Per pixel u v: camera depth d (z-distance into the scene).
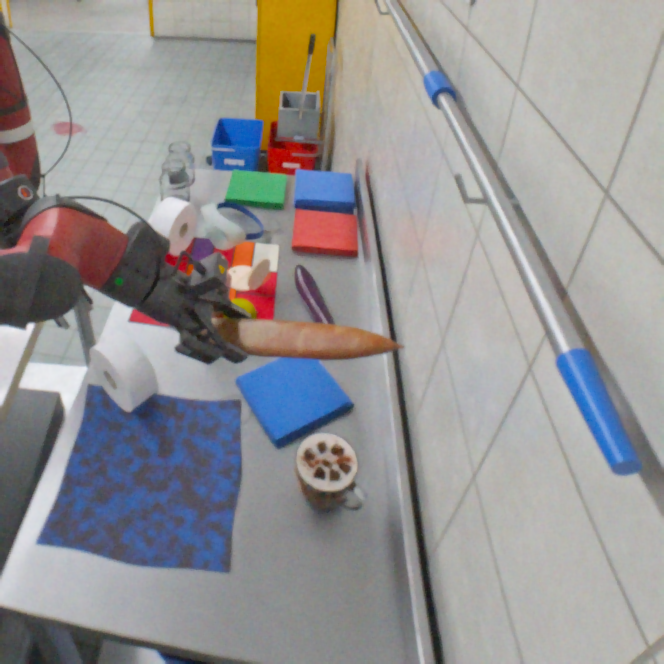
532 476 0.410
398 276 1.037
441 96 0.694
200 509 0.766
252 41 5.553
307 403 0.919
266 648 0.603
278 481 0.806
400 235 1.055
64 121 3.959
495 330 0.533
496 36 0.598
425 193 0.886
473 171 0.541
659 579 0.264
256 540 0.723
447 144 0.778
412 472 0.768
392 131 1.222
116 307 1.168
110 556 0.701
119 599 0.652
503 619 0.427
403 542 0.656
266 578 0.675
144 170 3.342
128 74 4.778
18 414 1.564
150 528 0.739
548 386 0.406
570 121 0.416
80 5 7.004
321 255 1.317
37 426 1.529
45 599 0.650
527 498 0.413
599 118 0.372
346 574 0.676
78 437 0.878
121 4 6.995
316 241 1.337
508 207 0.468
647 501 0.278
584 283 0.373
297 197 1.480
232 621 0.629
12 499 1.321
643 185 0.313
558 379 0.392
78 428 0.895
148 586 0.667
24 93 1.196
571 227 0.401
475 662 0.472
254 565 0.691
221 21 5.543
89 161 3.442
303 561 0.694
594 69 0.382
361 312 1.141
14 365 1.128
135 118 3.992
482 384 0.548
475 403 0.560
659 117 0.302
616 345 0.324
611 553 0.303
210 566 0.690
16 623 1.136
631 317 0.312
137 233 0.668
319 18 3.002
